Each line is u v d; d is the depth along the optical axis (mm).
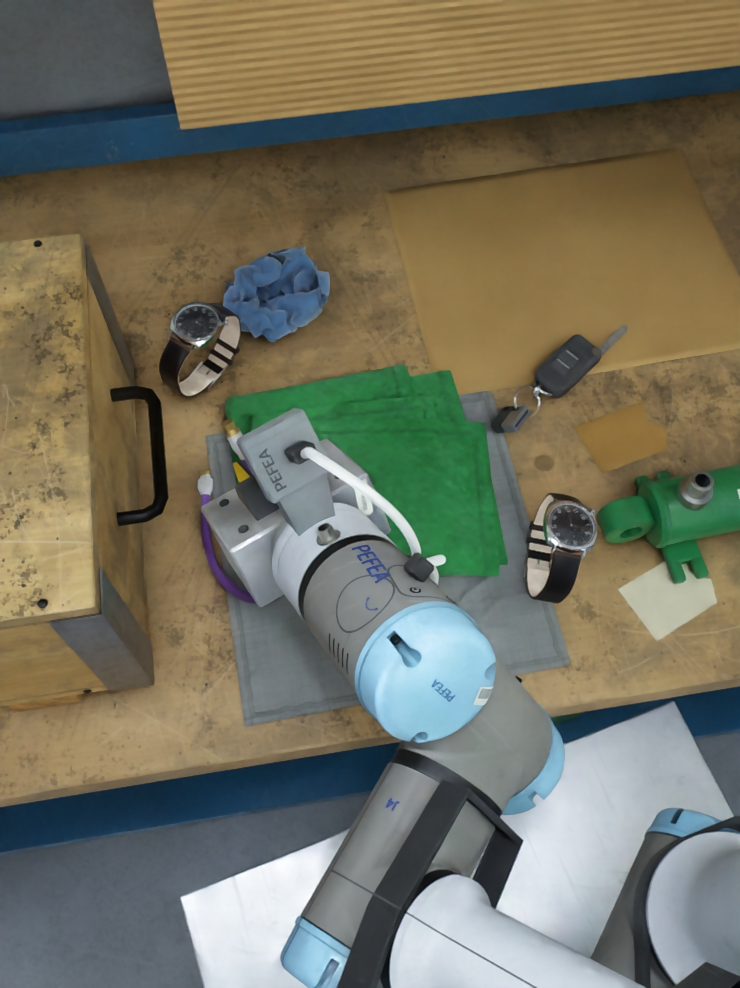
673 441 807
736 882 428
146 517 651
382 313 865
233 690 713
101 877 1476
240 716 704
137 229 908
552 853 727
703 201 924
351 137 960
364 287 878
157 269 887
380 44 614
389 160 947
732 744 1566
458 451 791
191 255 894
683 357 843
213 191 929
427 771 473
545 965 384
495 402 824
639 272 885
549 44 635
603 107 979
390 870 444
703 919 463
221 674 718
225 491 784
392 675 412
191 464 797
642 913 513
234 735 698
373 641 424
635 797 746
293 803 1352
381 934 425
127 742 696
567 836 733
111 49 855
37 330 634
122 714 705
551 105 939
